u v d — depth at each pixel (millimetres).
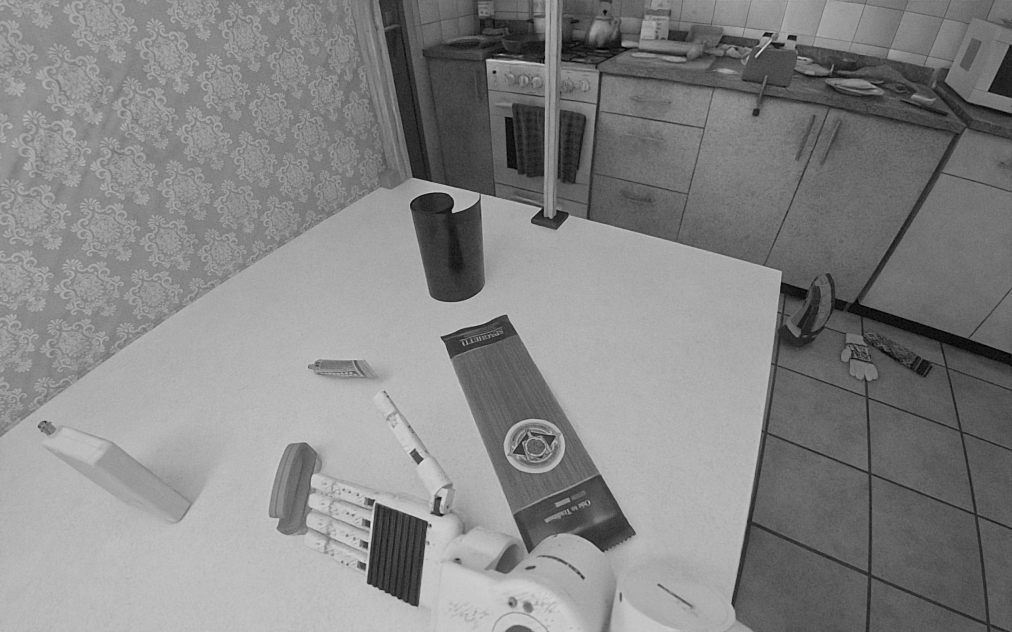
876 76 1405
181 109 585
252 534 409
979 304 1398
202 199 658
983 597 924
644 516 417
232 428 505
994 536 1035
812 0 1545
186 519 419
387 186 990
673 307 653
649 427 495
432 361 583
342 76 812
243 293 710
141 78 524
